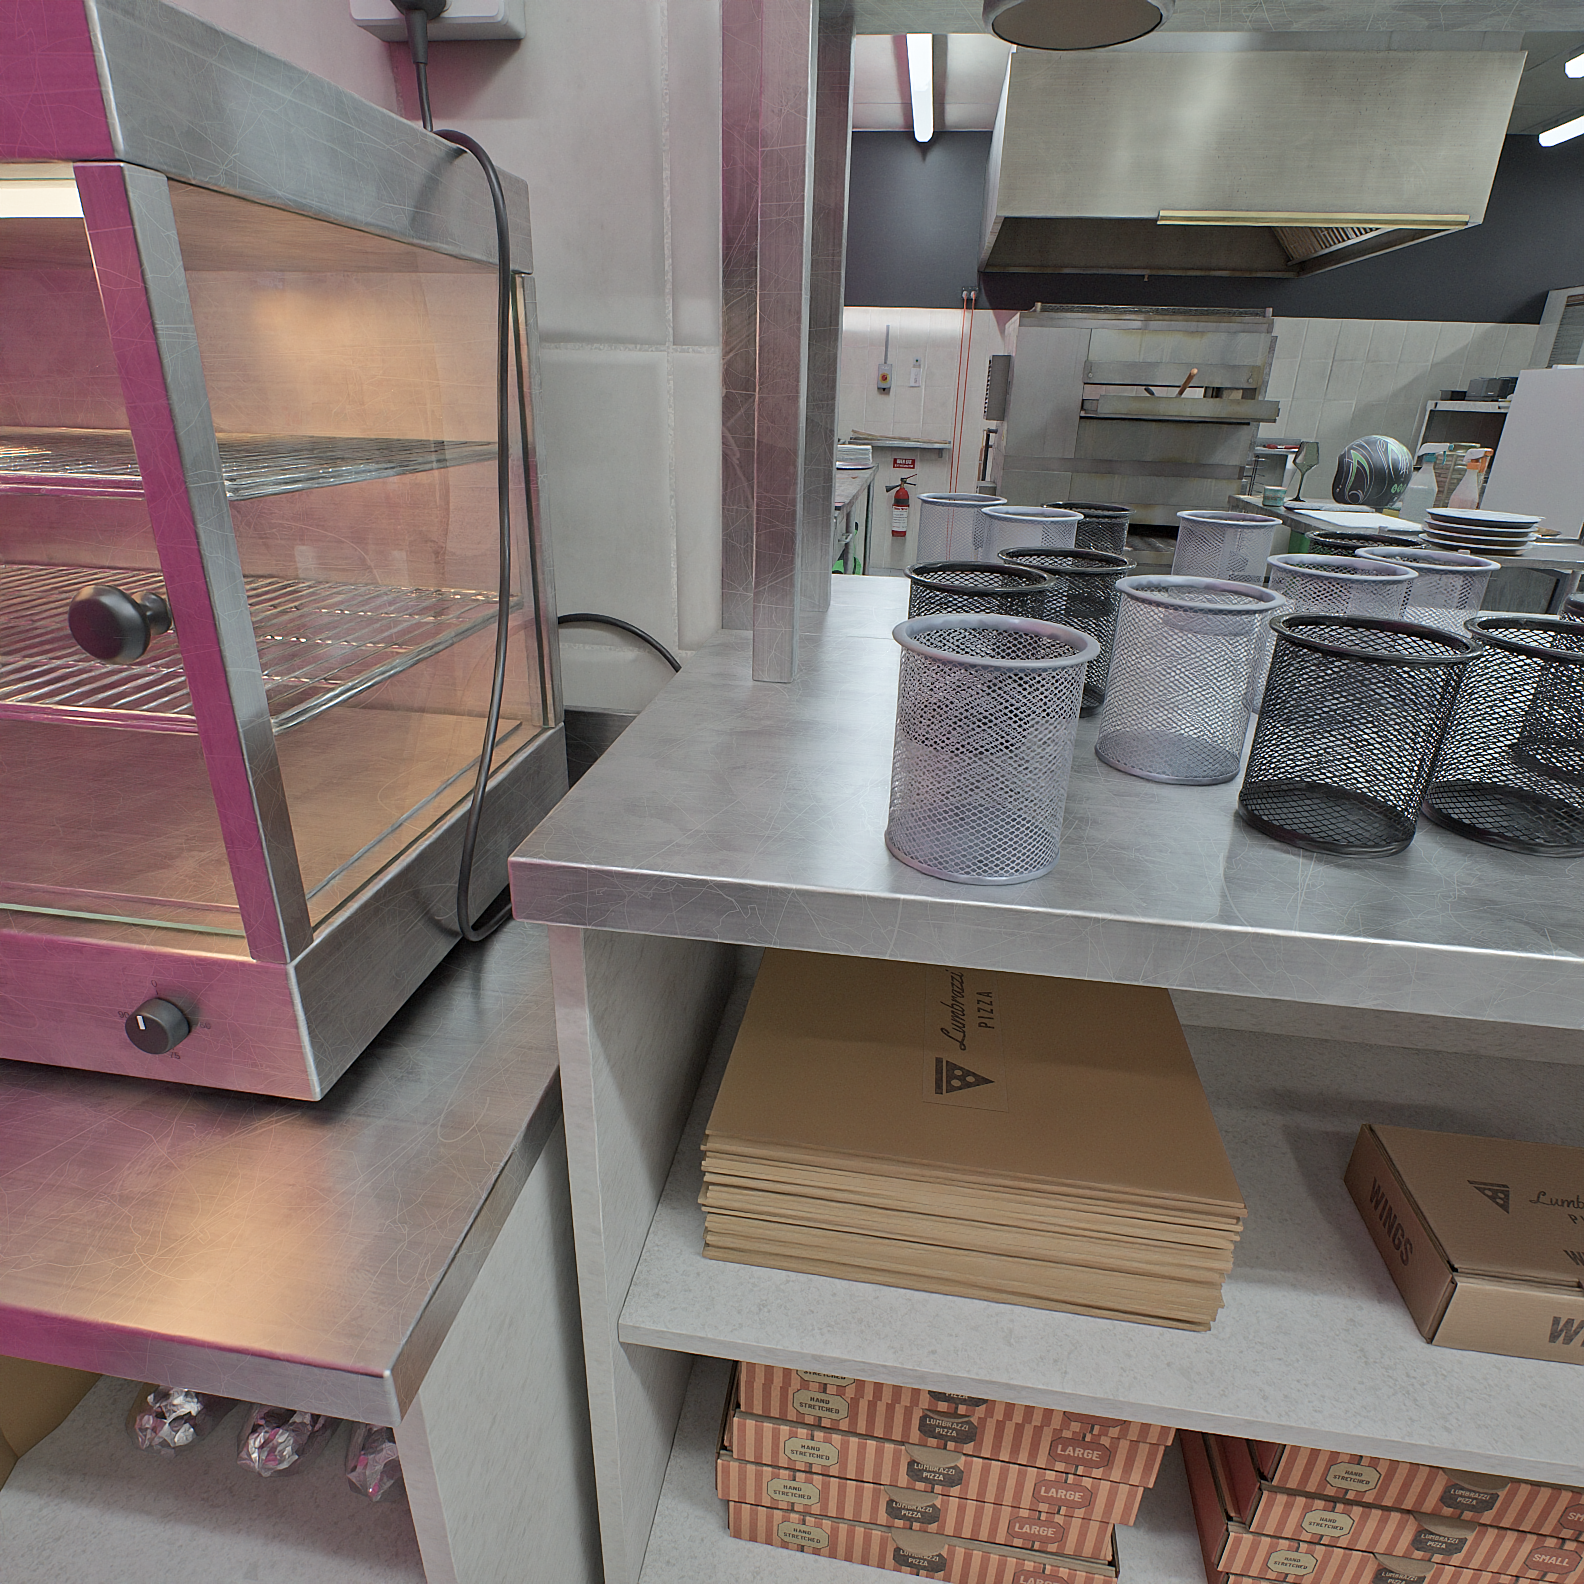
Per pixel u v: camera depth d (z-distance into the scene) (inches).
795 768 20.90
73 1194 17.86
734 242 28.04
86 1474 28.37
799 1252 24.51
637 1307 23.85
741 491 30.80
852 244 253.17
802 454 25.04
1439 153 157.96
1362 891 16.37
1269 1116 30.86
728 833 17.79
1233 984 15.54
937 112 225.11
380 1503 27.95
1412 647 18.30
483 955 25.74
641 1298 24.09
